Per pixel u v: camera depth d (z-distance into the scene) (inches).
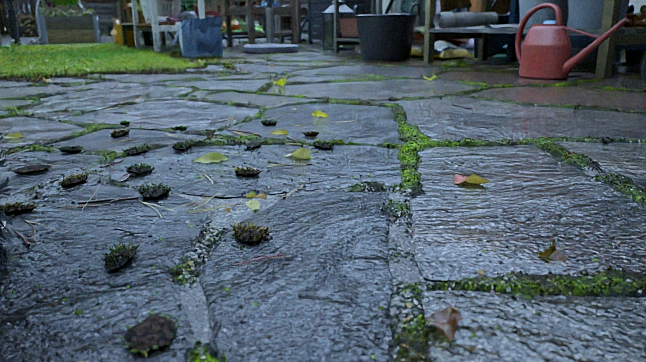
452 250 23.83
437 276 21.41
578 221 27.00
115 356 16.39
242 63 136.89
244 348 16.69
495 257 23.04
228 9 231.75
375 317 18.38
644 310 18.58
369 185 32.54
